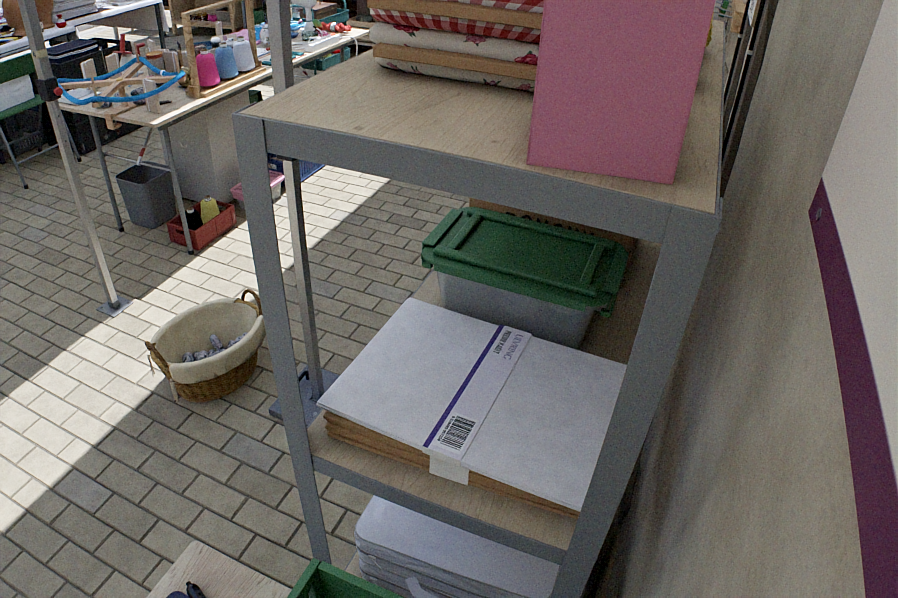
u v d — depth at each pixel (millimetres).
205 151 3067
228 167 3215
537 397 781
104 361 2254
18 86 3335
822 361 341
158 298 2599
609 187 413
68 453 1881
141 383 2174
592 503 588
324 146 485
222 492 1819
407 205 3377
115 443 1935
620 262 913
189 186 3258
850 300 259
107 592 1510
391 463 747
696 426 726
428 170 459
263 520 1750
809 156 482
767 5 982
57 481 1786
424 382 794
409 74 605
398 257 2951
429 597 925
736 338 617
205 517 1740
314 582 721
